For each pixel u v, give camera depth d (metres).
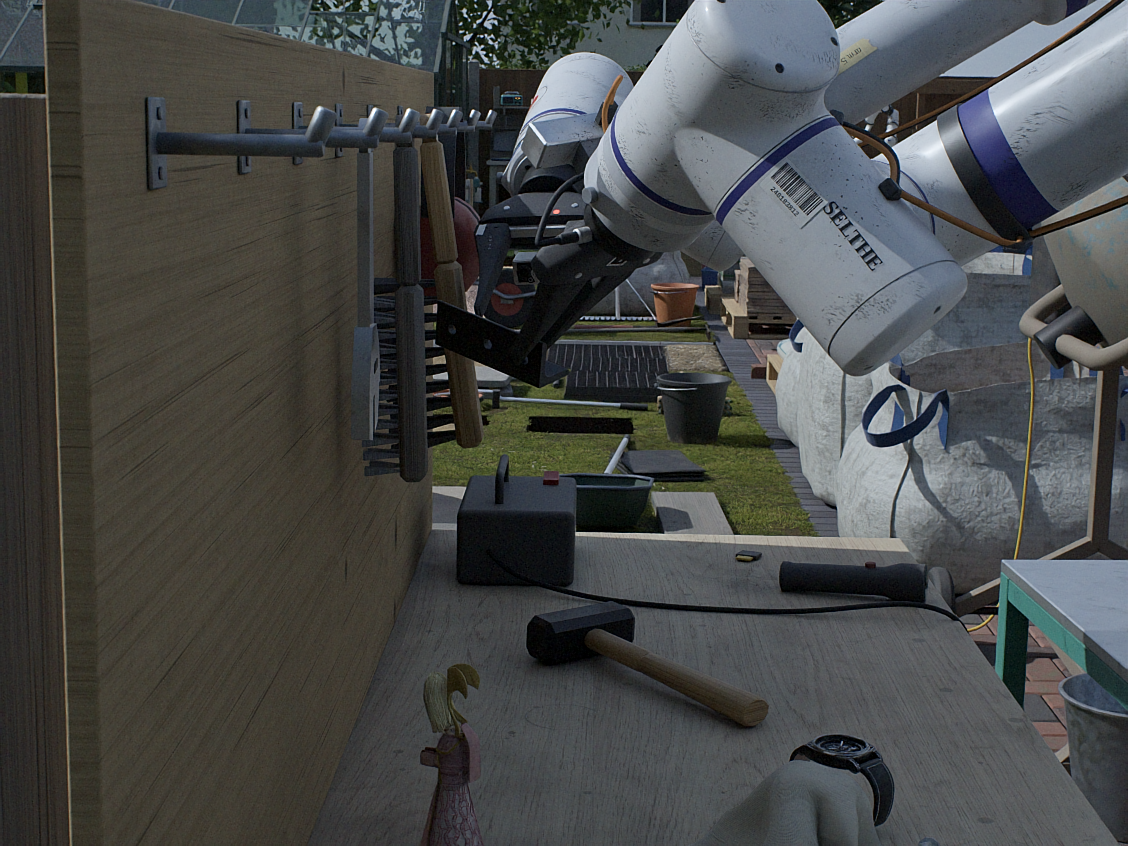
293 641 1.195
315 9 16.997
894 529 5.206
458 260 1.741
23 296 0.721
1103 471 4.606
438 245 1.541
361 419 1.168
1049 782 1.423
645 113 1.164
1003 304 6.112
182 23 0.843
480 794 1.377
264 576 1.083
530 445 7.464
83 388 0.699
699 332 11.431
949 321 6.104
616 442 7.586
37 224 0.716
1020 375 5.944
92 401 0.702
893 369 5.856
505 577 1.977
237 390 0.989
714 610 1.890
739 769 1.438
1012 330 6.103
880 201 1.120
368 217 1.165
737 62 1.091
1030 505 5.123
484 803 1.359
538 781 1.405
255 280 1.036
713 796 1.381
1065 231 3.982
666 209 1.197
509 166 1.673
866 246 1.107
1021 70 1.219
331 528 1.362
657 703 1.596
